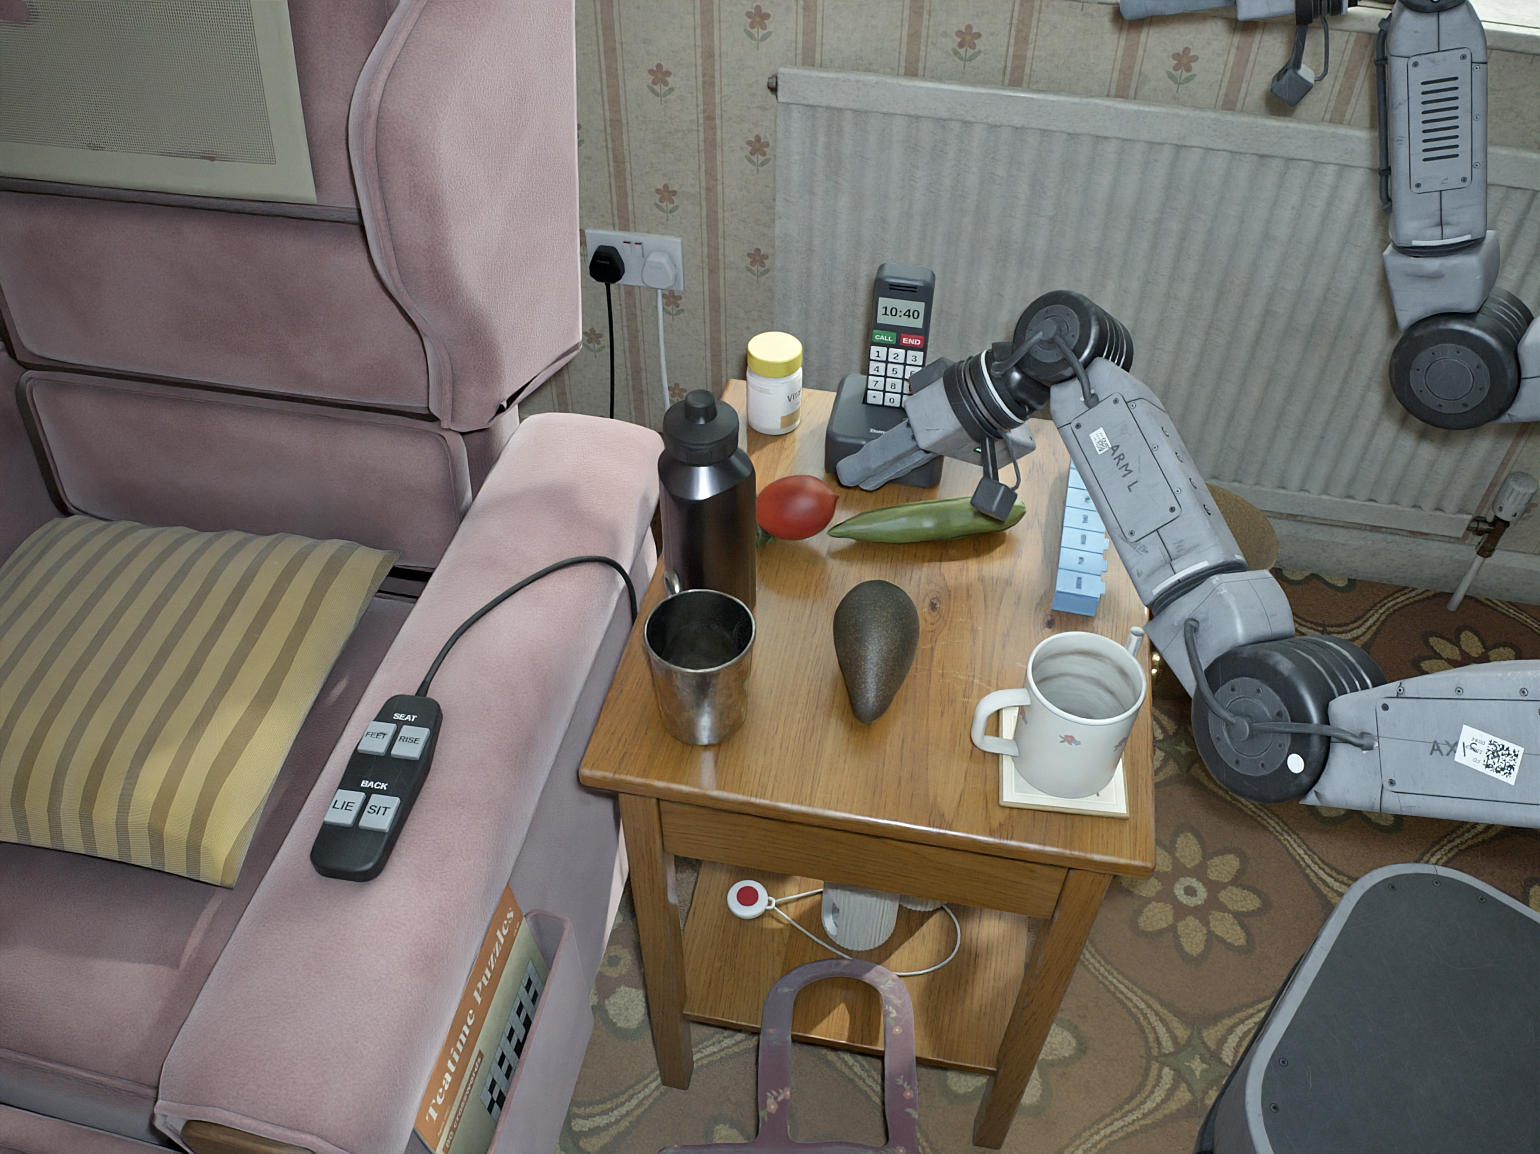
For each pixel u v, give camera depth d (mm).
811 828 918
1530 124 1403
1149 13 891
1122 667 848
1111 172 1489
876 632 902
